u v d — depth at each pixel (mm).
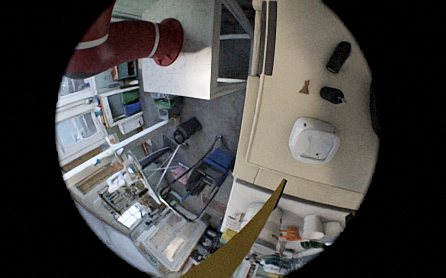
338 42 86
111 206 1847
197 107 1457
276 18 115
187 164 2127
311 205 225
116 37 171
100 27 96
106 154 728
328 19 79
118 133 2083
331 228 182
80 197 1214
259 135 210
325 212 205
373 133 93
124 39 194
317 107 140
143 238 2380
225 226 542
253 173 277
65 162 1008
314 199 213
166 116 1545
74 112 1117
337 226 177
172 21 303
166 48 328
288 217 281
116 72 1460
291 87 151
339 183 150
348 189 140
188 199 3042
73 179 484
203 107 1412
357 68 84
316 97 135
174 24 305
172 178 2876
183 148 1967
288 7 98
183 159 2123
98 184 1666
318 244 199
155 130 1336
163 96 1366
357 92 95
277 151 203
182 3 264
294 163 193
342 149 133
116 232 1805
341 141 131
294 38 117
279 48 135
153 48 291
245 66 990
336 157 143
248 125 235
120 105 1998
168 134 2038
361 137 108
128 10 534
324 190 191
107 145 873
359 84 89
